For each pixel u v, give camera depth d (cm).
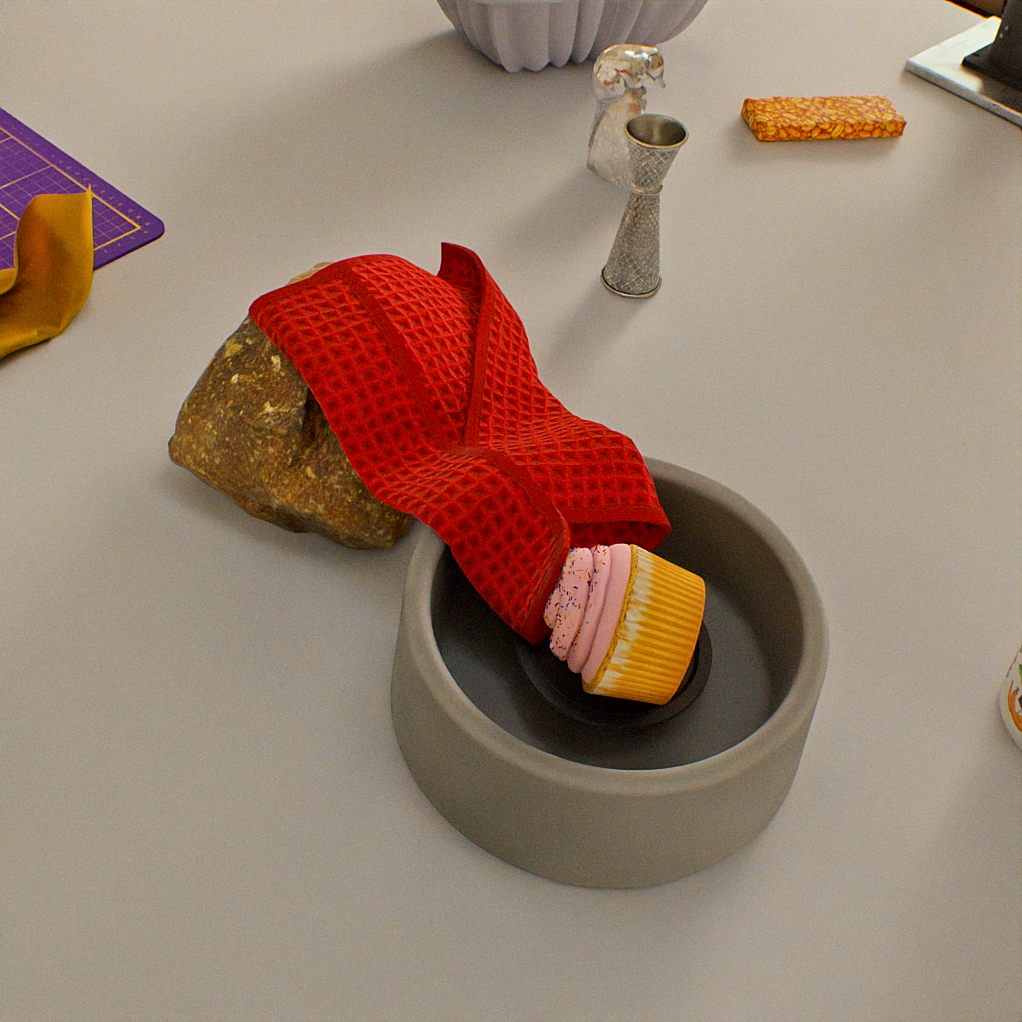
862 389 69.5
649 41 94.4
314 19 95.5
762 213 81.0
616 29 90.9
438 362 56.6
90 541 57.8
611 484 52.5
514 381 59.1
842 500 63.3
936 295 76.3
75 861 46.8
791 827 50.2
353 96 87.6
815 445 66.0
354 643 54.9
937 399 69.4
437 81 90.0
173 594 56.0
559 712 51.1
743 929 47.0
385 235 76.2
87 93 85.6
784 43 98.5
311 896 46.7
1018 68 93.8
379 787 50.1
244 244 74.6
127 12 94.4
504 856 47.6
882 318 74.2
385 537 55.6
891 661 56.4
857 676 55.7
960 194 84.7
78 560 56.9
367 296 56.2
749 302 74.2
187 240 74.5
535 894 47.4
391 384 54.5
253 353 56.8
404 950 45.5
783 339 72.0
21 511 58.7
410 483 52.7
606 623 44.8
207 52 90.7
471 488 51.0
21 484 59.9
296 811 49.1
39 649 53.4
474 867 48.0
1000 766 52.9
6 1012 42.7
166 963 44.4
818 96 92.8
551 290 73.6
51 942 44.6
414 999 44.3
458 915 46.6
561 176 82.3
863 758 52.7
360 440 53.4
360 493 54.6
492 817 46.3
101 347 67.2
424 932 46.0
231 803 49.1
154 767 49.9
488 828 47.0
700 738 50.7
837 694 54.9
